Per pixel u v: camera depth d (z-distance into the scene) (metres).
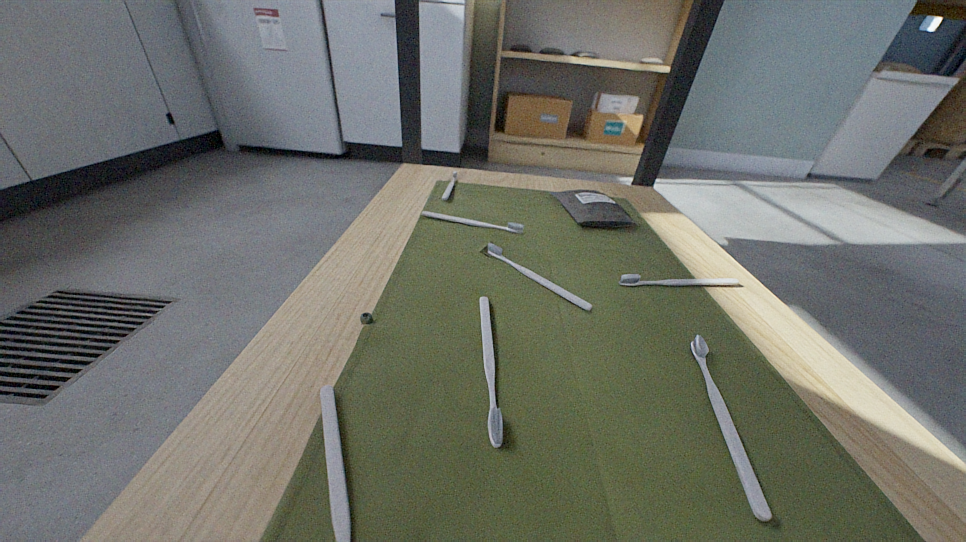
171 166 1.533
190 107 1.561
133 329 0.726
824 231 1.527
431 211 0.646
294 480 0.239
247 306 0.806
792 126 2.138
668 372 0.353
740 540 0.231
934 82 1.990
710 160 2.276
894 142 2.205
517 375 0.334
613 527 0.231
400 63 0.768
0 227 1.002
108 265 0.893
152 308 0.774
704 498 0.252
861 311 1.006
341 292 0.421
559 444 0.278
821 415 0.325
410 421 0.284
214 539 0.209
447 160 1.839
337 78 1.582
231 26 1.470
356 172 1.672
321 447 0.260
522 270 0.484
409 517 0.226
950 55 5.445
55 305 0.757
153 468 0.239
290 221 1.184
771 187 2.072
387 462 0.255
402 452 0.262
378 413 0.288
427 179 0.800
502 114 2.159
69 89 1.112
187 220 1.130
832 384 0.360
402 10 0.714
